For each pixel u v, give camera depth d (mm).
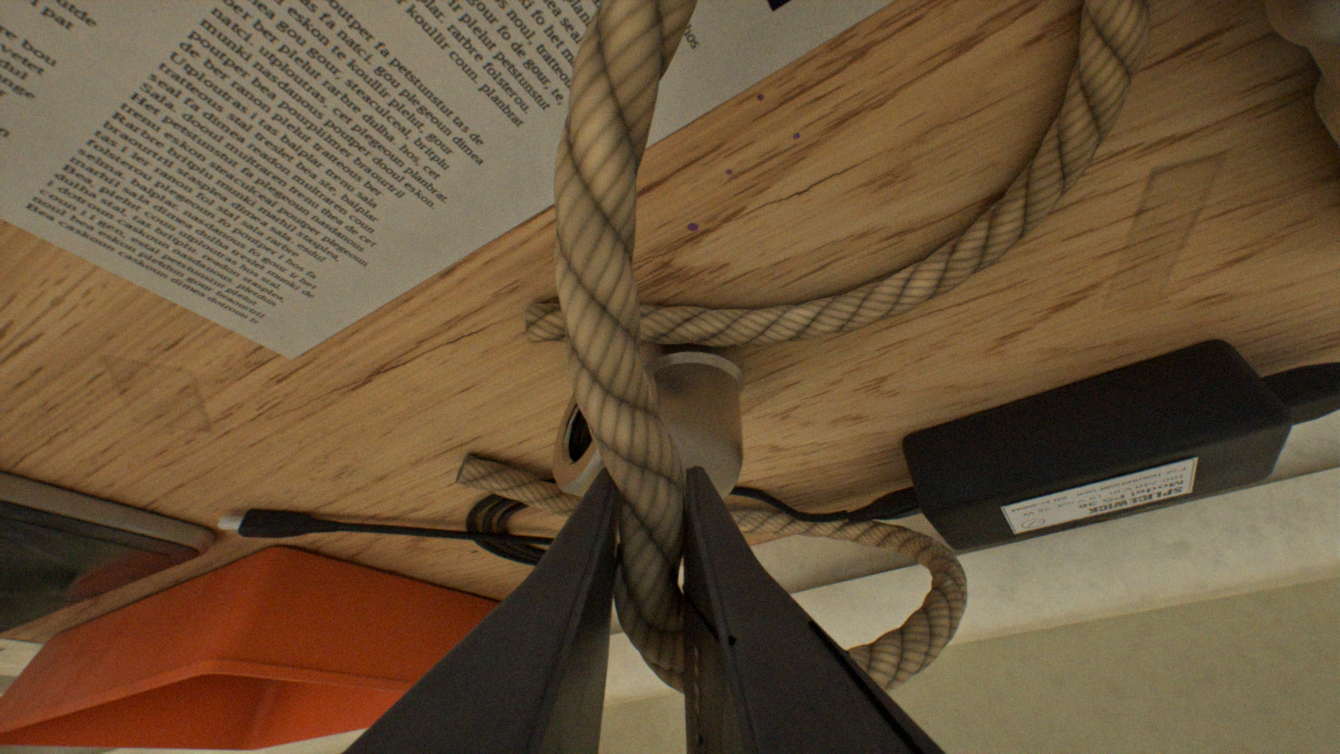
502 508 225
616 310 68
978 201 127
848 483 237
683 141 111
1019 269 145
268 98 98
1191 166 124
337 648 243
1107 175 124
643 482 74
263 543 243
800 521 236
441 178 113
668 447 76
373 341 149
